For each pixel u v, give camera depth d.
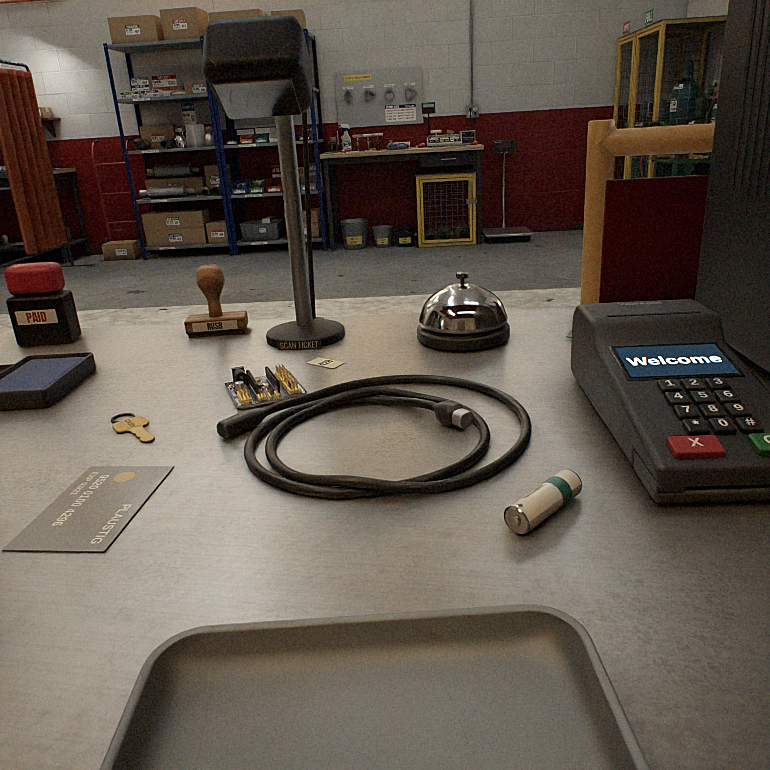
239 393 0.488
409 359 0.557
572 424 0.421
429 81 6.311
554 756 0.198
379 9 6.106
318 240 6.407
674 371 0.387
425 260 5.678
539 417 0.433
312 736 0.209
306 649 0.238
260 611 0.272
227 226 6.388
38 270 0.634
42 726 0.223
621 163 6.511
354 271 5.408
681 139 1.901
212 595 0.283
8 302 0.642
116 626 0.268
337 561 0.300
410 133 6.487
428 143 6.102
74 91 6.468
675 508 0.325
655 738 0.206
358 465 0.386
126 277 5.736
